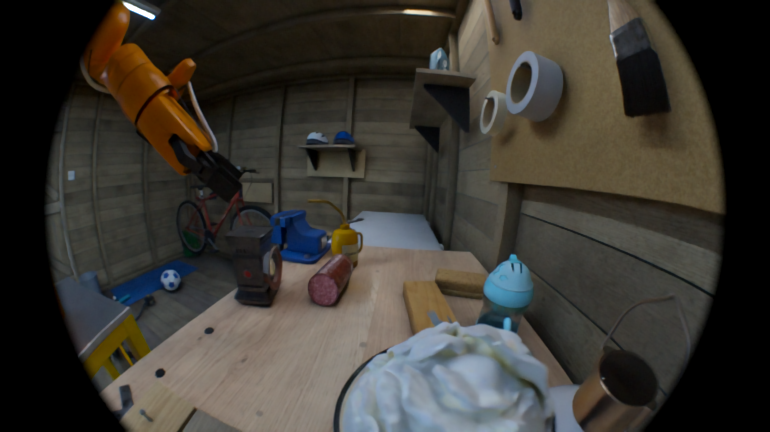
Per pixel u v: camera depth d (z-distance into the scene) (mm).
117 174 1082
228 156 2138
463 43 937
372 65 1568
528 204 451
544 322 322
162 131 143
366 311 371
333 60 1553
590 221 245
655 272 108
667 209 100
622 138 134
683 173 57
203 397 126
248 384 172
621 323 143
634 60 68
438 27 1053
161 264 1726
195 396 121
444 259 648
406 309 383
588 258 241
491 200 687
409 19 1004
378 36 1218
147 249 1547
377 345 283
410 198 2059
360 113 1968
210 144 217
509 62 387
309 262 554
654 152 91
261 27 952
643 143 104
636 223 151
